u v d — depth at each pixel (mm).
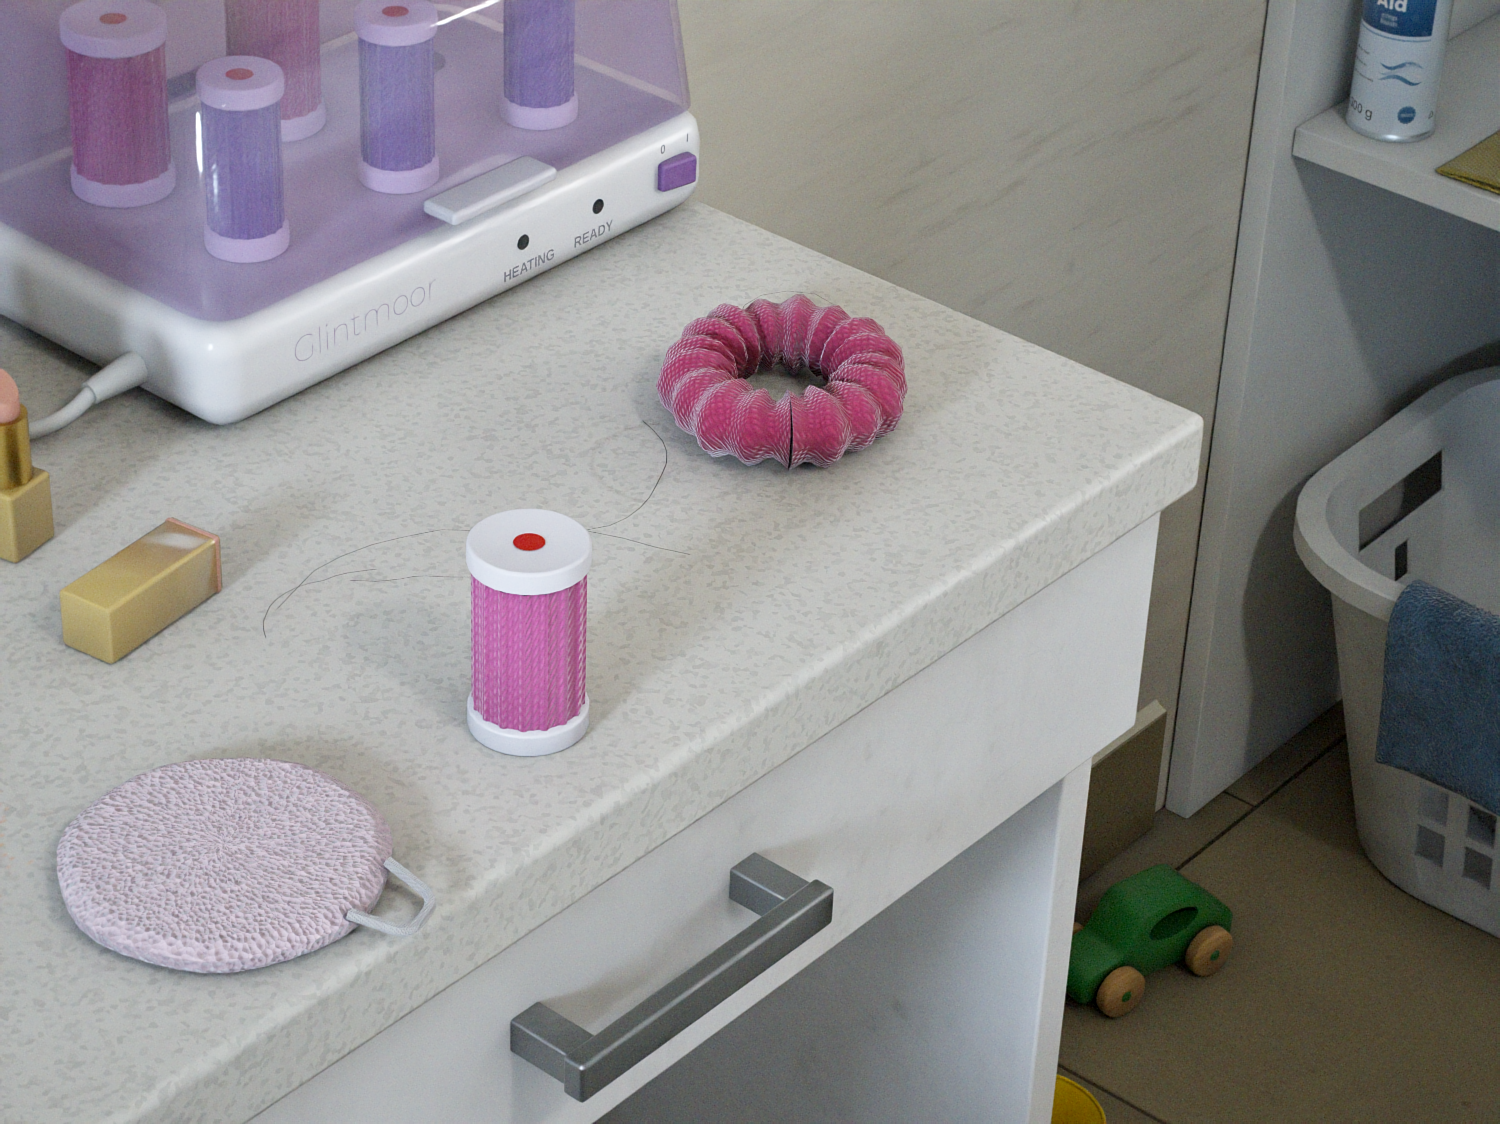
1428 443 2278
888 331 1201
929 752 1121
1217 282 2093
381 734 990
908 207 1796
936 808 1140
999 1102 1345
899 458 1130
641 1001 1041
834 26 1683
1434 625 2063
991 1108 1350
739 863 1054
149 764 974
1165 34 1932
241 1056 879
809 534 1089
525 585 952
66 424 1113
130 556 1027
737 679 1020
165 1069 867
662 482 1111
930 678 1103
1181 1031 2127
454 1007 964
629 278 1226
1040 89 1852
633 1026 987
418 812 960
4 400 1035
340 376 1160
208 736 986
